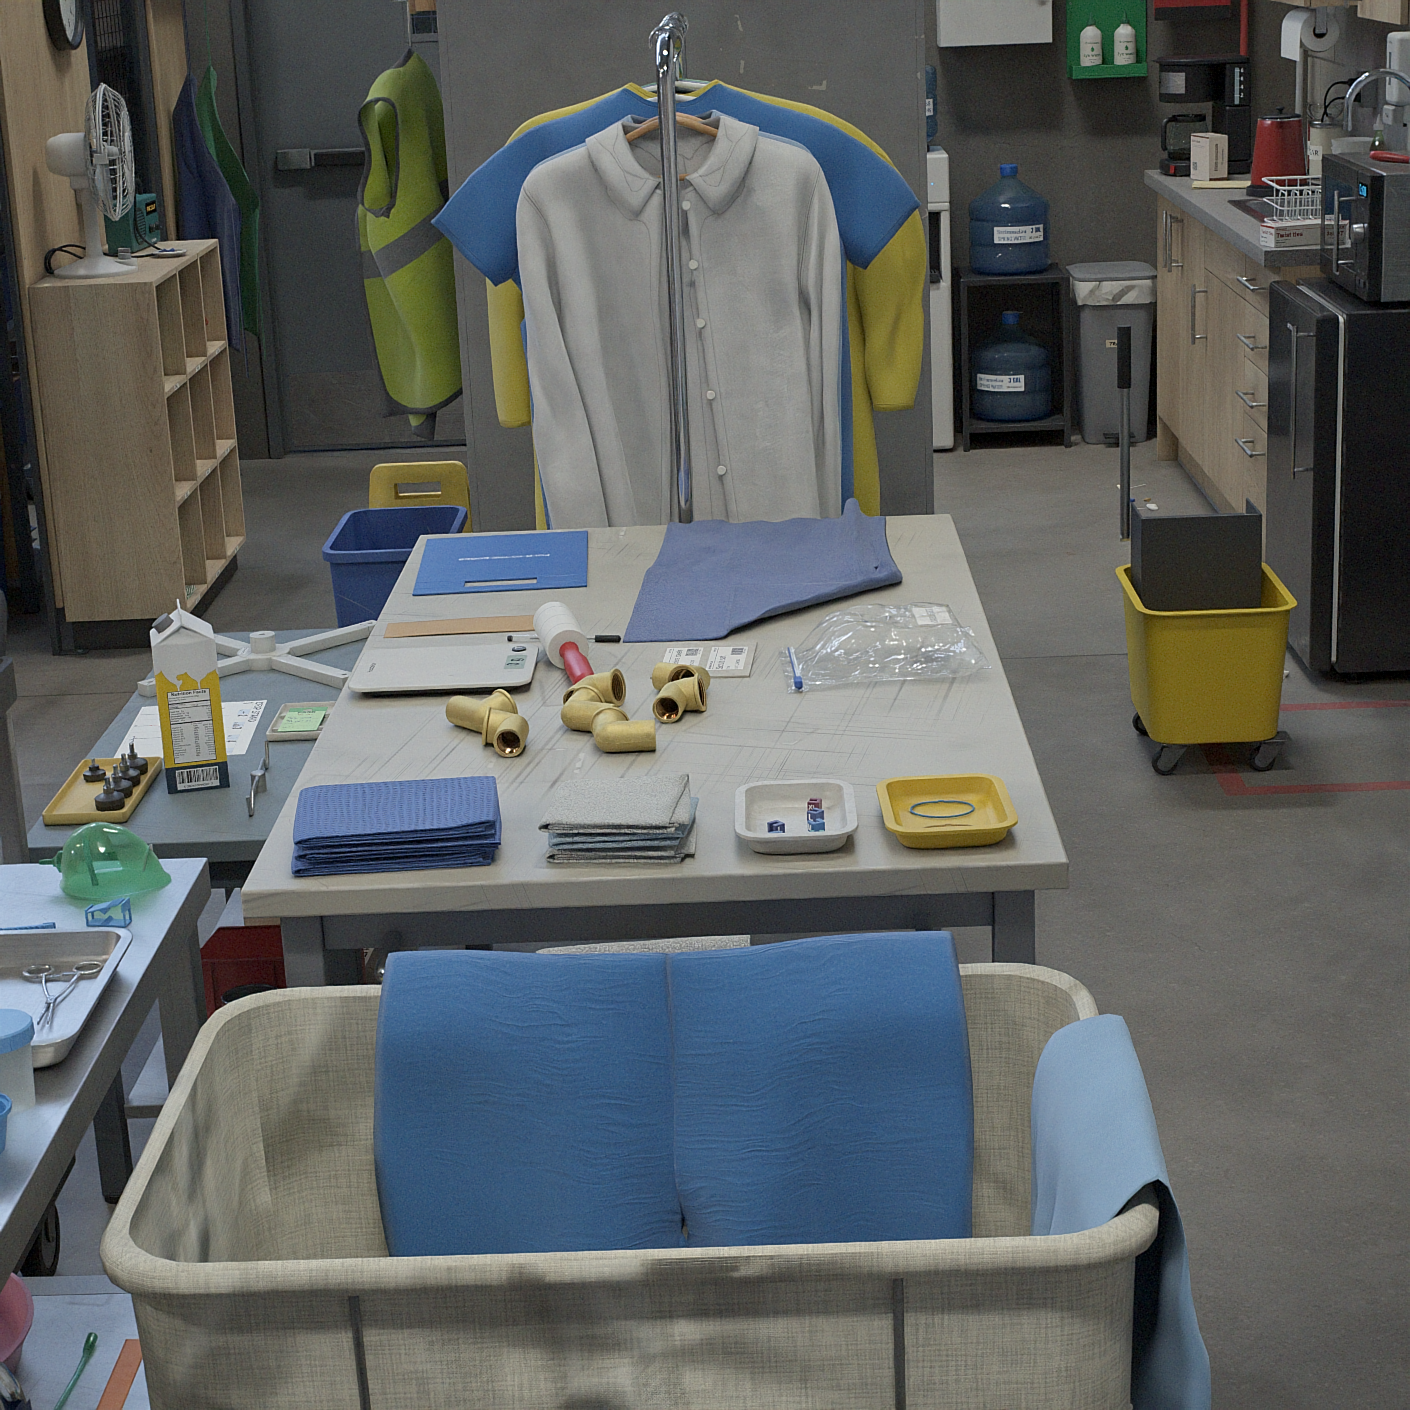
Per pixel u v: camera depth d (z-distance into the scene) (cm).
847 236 422.4
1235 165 788.8
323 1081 238.8
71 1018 226.7
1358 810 517.3
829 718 301.1
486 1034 233.0
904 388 449.5
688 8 487.7
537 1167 235.9
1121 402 555.7
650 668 323.9
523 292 405.8
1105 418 862.7
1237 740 536.9
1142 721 551.3
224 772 381.8
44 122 666.9
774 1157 234.3
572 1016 233.5
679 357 397.7
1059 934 463.0
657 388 412.2
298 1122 239.6
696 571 367.1
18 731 608.1
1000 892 258.0
